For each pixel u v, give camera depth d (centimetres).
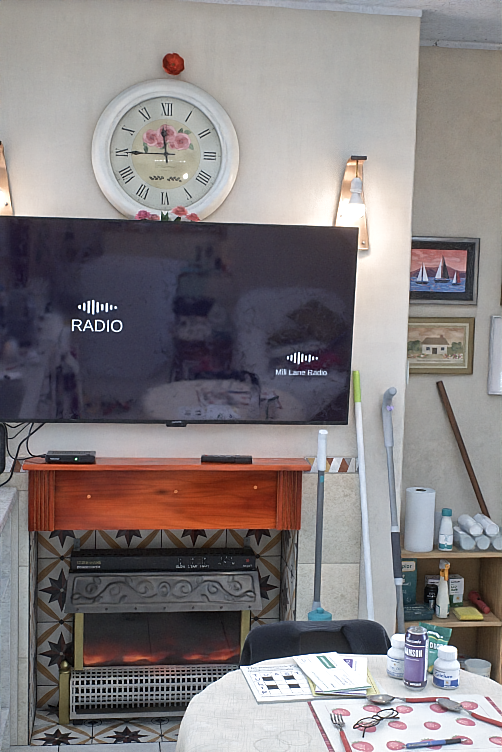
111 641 401.2
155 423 358.1
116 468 351.4
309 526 376.4
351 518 378.1
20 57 348.1
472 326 421.8
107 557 388.2
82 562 387.2
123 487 363.6
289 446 373.2
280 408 362.6
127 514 364.8
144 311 350.4
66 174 353.8
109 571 388.4
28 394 350.7
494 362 425.4
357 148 365.6
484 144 417.2
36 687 402.2
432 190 416.3
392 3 356.2
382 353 374.1
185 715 216.8
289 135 362.1
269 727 212.2
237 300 353.6
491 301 424.1
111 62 352.0
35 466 347.8
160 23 352.8
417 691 232.6
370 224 368.9
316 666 241.2
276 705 223.1
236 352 356.9
